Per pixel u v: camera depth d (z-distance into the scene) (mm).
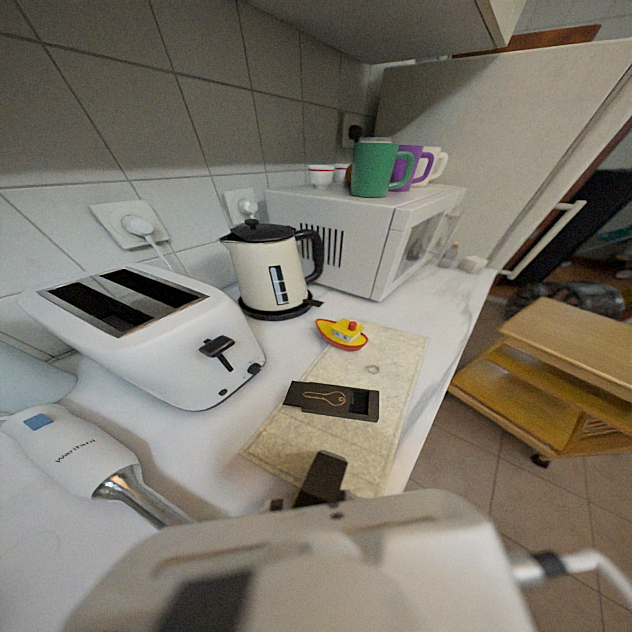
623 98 434
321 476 183
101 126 301
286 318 496
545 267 2049
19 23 226
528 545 787
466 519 108
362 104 638
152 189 378
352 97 597
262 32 379
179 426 308
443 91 546
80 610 84
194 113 367
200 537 125
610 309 1369
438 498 144
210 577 66
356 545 102
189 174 407
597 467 991
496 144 563
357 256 486
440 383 376
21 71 240
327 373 384
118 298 256
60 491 247
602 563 101
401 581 89
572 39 435
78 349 210
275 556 95
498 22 367
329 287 627
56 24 241
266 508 169
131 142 330
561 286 1423
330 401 322
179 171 393
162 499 221
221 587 62
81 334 208
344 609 52
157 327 219
